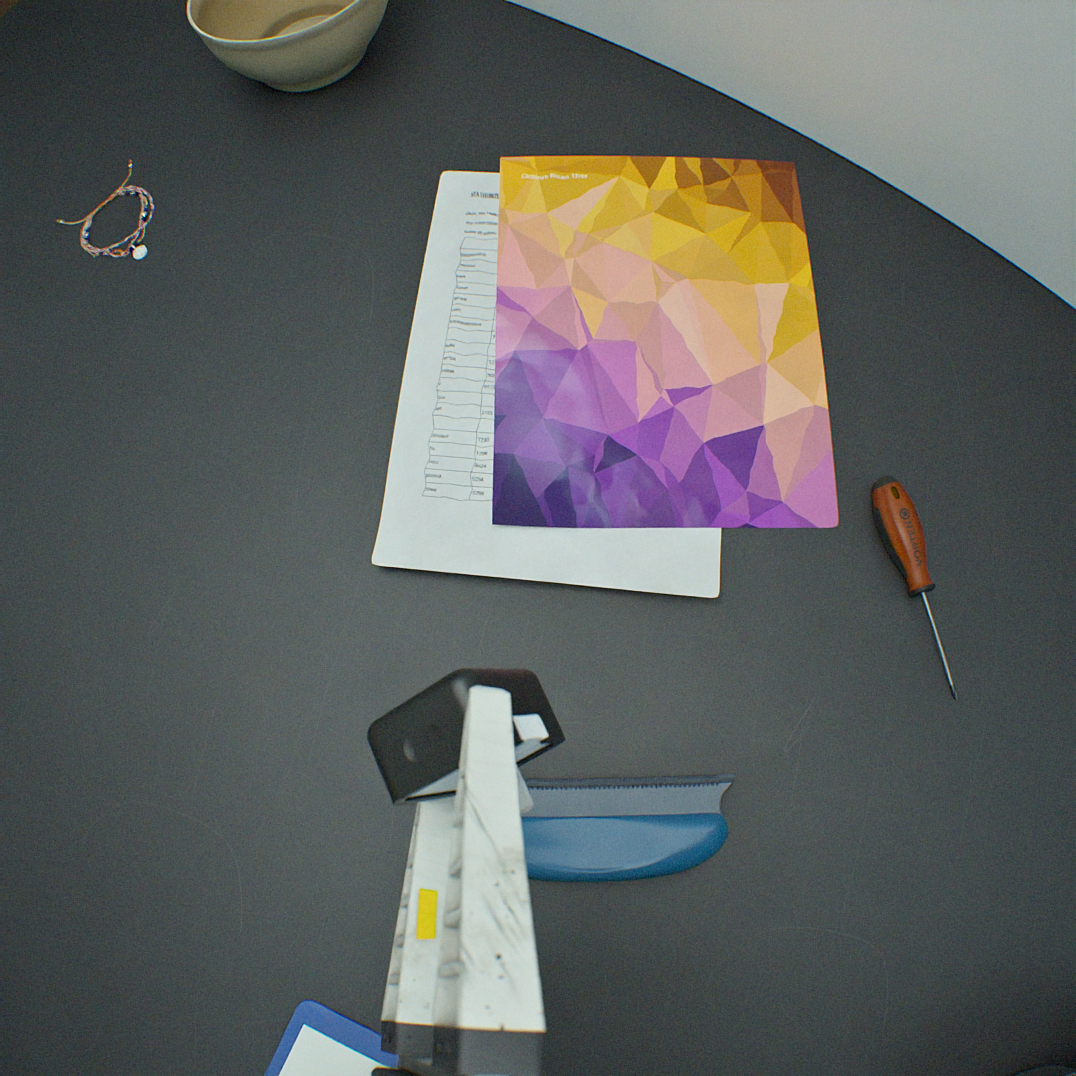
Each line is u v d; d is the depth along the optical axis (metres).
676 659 0.566
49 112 0.705
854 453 0.594
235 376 0.624
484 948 0.214
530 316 0.623
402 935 0.297
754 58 0.610
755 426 0.600
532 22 0.695
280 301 0.636
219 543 0.595
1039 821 0.529
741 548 0.581
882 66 0.538
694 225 0.637
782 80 0.614
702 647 0.567
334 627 0.579
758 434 0.598
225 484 0.605
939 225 0.635
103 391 0.626
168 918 0.536
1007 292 0.620
